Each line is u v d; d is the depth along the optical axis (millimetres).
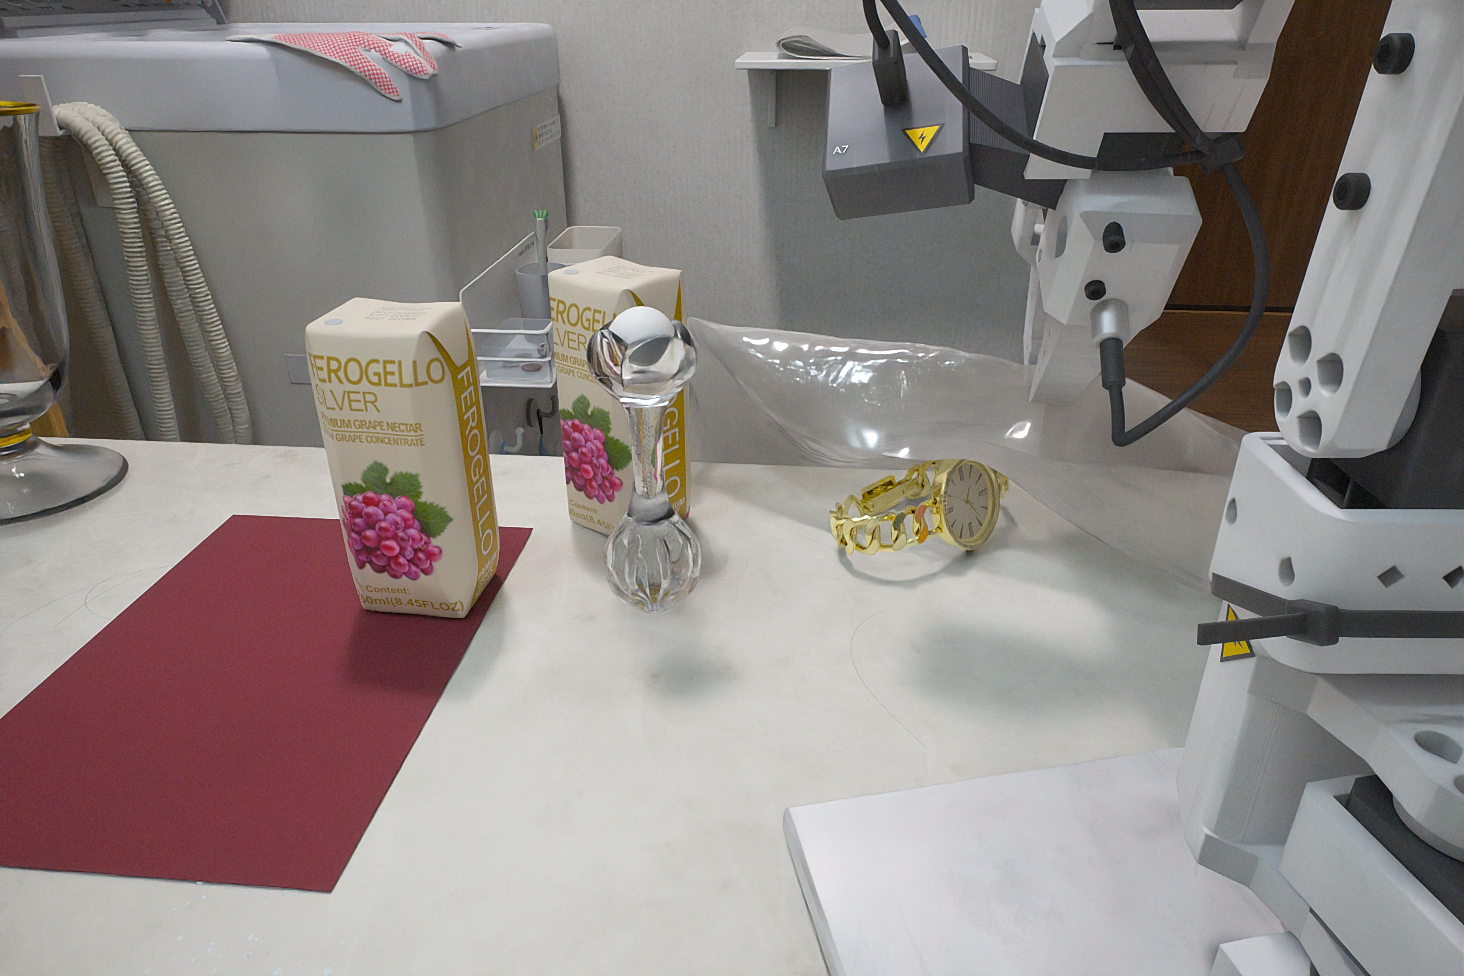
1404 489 151
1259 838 193
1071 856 233
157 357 1051
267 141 1005
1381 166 138
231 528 395
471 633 331
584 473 377
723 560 374
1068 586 357
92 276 1069
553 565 371
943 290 1587
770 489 426
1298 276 3187
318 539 387
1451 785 148
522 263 1297
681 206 1566
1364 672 161
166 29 1283
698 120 1505
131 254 1001
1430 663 160
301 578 362
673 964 220
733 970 219
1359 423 148
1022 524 398
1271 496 165
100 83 989
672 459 375
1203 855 199
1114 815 244
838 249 1573
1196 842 201
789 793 266
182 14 1342
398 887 239
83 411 1170
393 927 229
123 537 391
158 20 1286
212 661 318
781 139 1506
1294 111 2972
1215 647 193
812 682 309
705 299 1631
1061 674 312
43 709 297
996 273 1567
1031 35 285
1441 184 128
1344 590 154
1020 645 325
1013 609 344
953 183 287
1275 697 178
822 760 278
